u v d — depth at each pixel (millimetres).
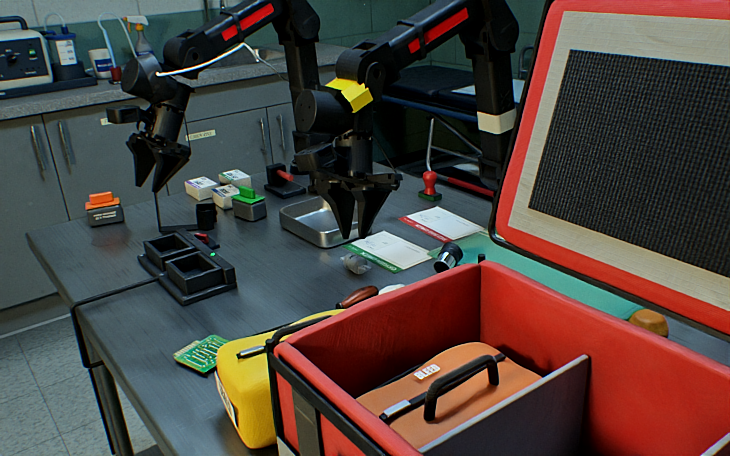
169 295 1079
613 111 597
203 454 734
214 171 2885
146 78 1131
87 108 2498
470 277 704
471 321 726
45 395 2276
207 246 1153
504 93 1123
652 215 567
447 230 1257
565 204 635
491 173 1204
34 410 2203
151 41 3134
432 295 675
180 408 810
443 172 3534
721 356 849
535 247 670
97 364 1101
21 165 2426
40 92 2500
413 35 980
